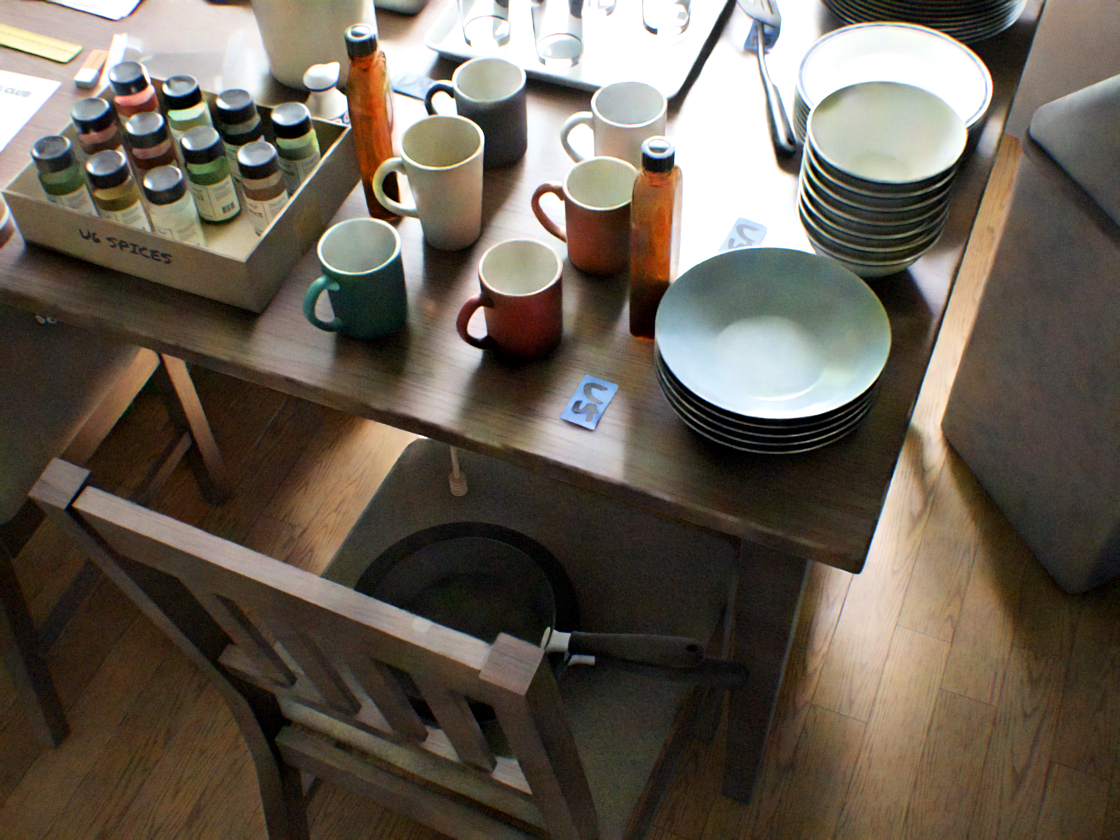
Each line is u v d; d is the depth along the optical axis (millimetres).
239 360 1345
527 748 1004
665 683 1433
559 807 1144
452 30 1678
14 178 1414
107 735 1908
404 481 1608
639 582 1508
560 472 1261
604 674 1437
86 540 1037
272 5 1522
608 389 1305
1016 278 1851
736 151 1526
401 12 1709
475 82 1507
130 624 2022
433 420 1290
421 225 1425
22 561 2098
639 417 1286
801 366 1246
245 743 1895
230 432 2251
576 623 1425
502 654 891
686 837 1795
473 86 1509
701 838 1793
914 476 2158
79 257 1439
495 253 1305
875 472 1238
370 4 1583
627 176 1379
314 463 2205
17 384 1718
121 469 2207
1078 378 1789
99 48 1680
